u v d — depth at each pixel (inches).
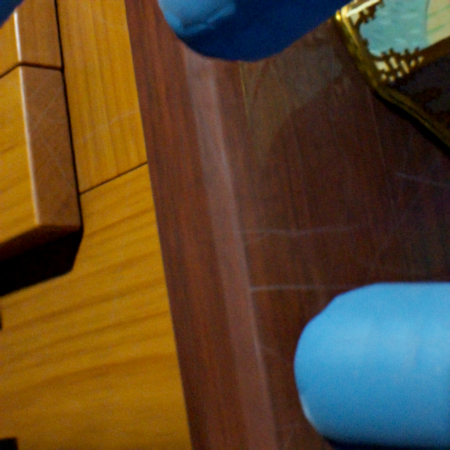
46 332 13.66
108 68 13.37
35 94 13.57
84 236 13.27
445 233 10.13
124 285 12.49
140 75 9.98
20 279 14.34
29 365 13.89
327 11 5.04
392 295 5.06
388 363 4.71
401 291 5.06
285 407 7.88
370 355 4.79
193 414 8.73
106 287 12.76
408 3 9.69
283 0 4.89
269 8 4.93
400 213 9.76
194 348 8.51
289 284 8.39
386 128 10.15
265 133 8.93
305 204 8.91
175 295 9.14
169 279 9.24
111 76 13.29
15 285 14.42
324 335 5.02
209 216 8.60
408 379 4.61
